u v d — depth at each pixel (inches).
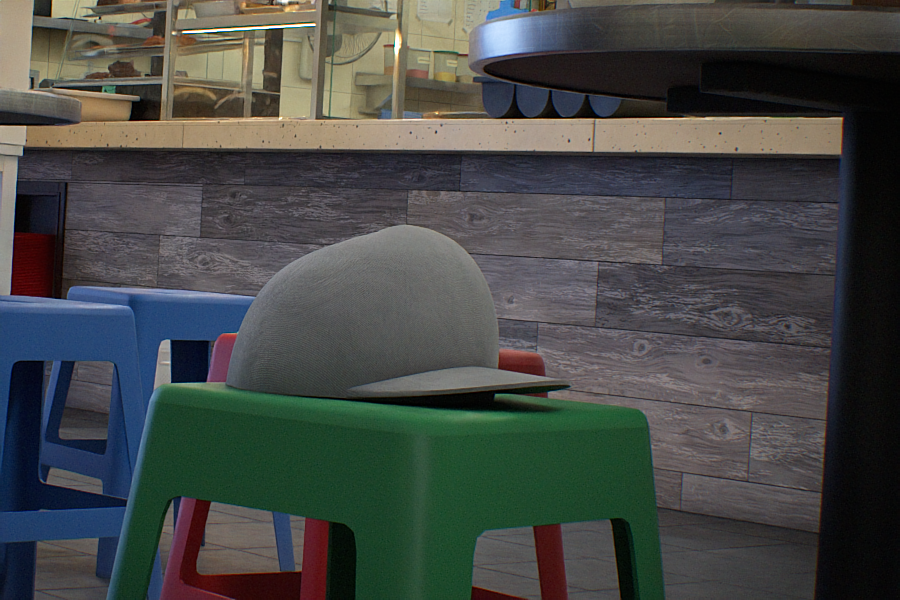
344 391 61.14
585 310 211.24
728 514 196.38
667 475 202.22
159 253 265.30
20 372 130.78
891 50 65.45
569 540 176.66
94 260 275.89
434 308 61.70
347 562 70.93
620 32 69.95
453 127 218.41
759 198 195.37
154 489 62.52
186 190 261.67
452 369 61.50
